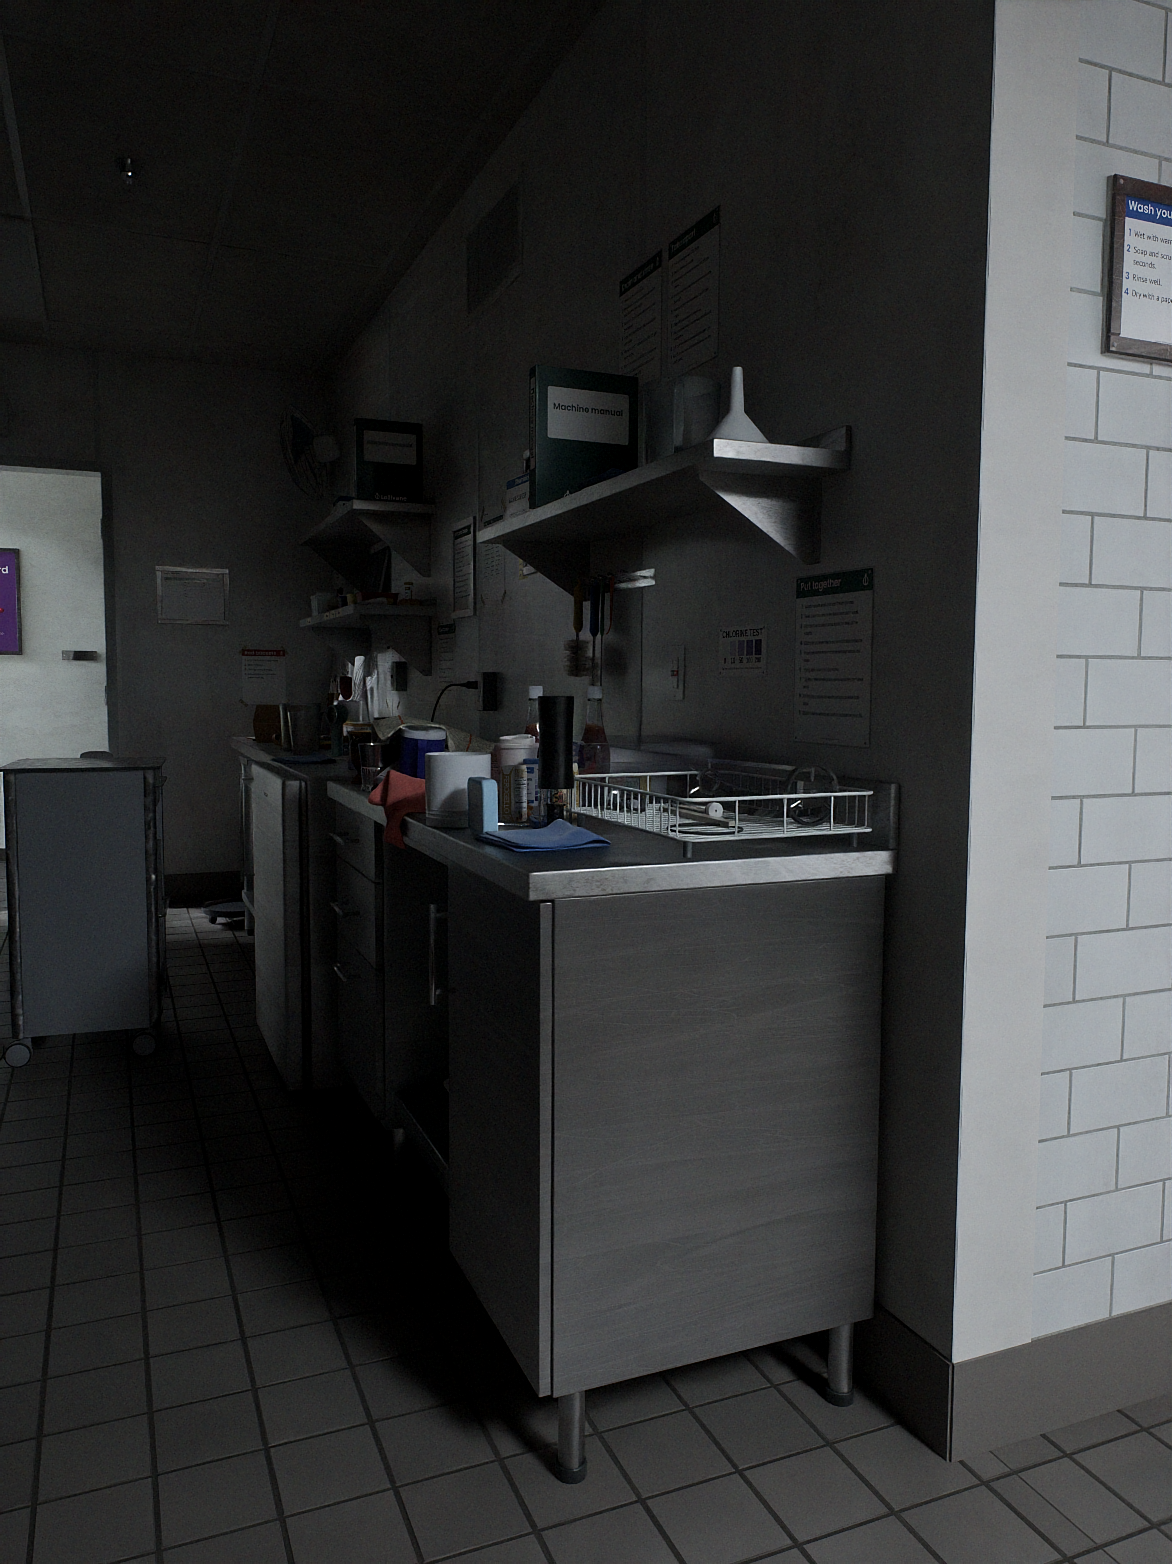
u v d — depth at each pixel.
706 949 1.639
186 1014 3.911
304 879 3.043
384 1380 1.869
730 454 1.758
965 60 1.579
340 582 5.797
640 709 2.587
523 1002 1.608
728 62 2.164
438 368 4.052
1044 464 1.614
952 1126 1.659
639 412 2.553
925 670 1.688
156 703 5.763
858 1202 1.778
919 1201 1.731
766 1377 1.886
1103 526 1.665
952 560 1.629
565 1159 1.577
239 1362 1.916
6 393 5.366
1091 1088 1.739
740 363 2.151
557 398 2.448
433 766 1.967
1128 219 1.631
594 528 2.560
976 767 1.608
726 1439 1.728
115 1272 2.205
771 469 1.843
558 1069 1.563
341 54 2.902
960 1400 1.677
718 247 2.211
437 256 4.028
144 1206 2.482
